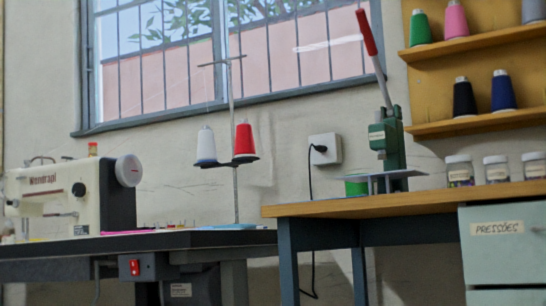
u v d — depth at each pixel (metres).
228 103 1.942
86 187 1.707
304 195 1.812
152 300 1.698
